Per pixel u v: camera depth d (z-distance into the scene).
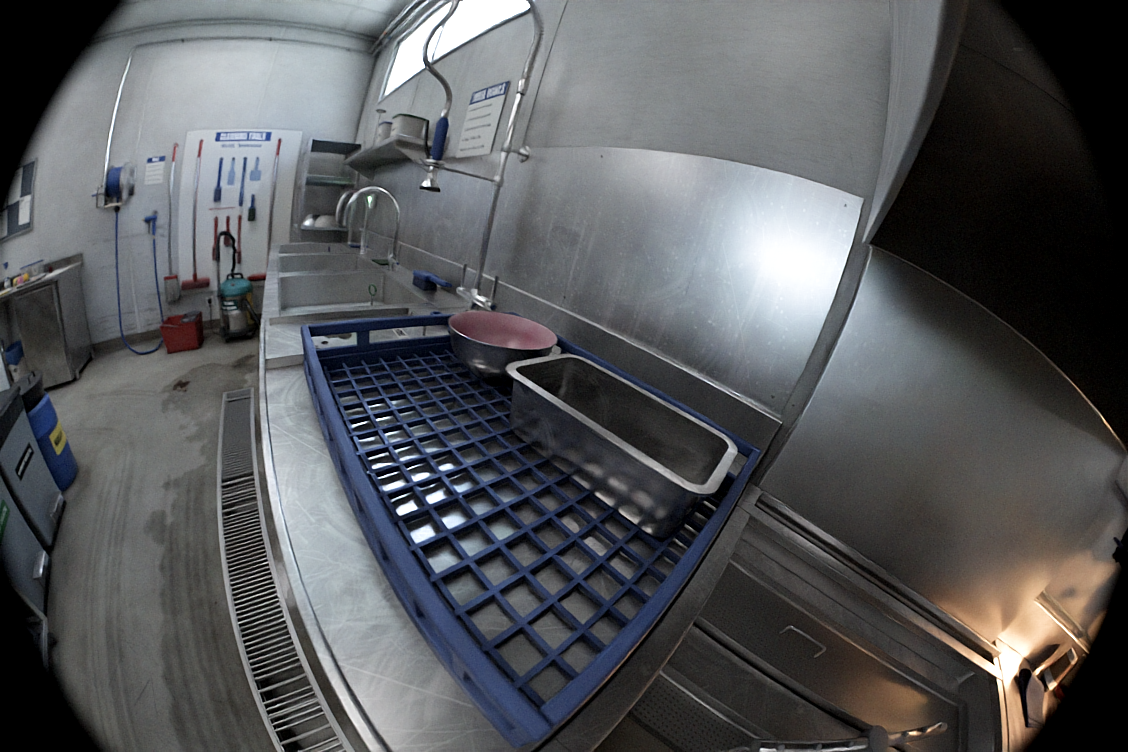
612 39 0.576
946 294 0.269
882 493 0.379
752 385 0.576
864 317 0.377
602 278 0.770
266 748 0.304
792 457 0.494
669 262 0.647
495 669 0.143
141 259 1.190
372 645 0.192
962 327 0.257
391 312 0.853
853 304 0.386
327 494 0.309
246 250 2.016
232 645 0.511
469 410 0.521
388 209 1.670
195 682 0.322
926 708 0.153
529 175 0.867
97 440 0.632
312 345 0.408
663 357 0.687
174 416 1.124
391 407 0.469
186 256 1.562
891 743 0.115
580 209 0.772
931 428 0.313
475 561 0.290
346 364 0.548
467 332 0.689
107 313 1.029
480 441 0.462
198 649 0.418
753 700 0.258
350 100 1.979
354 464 0.249
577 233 0.794
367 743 0.117
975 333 0.240
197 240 1.590
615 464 0.375
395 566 0.193
